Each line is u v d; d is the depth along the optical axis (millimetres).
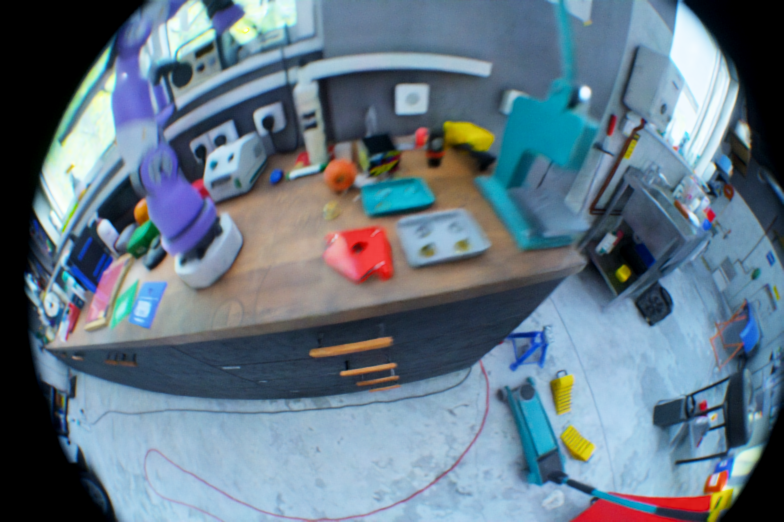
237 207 397
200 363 372
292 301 270
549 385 1053
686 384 841
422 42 353
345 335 372
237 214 382
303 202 392
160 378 464
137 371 373
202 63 207
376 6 241
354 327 351
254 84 327
